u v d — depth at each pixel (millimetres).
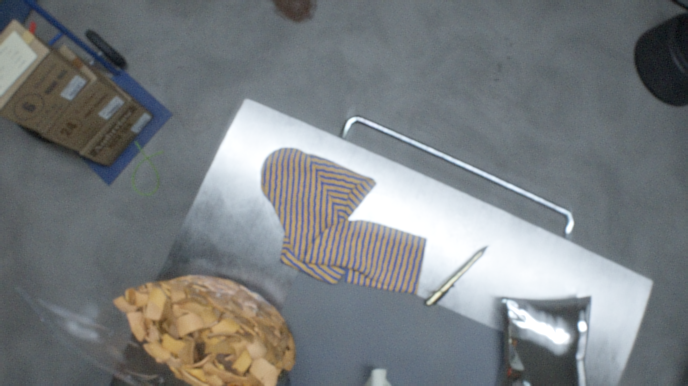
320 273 541
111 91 1218
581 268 563
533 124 1535
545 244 568
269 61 1560
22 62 916
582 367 519
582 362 521
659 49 1439
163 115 1516
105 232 1452
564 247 567
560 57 1582
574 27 1605
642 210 1489
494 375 535
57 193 1472
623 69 1580
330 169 563
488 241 568
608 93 1561
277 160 572
